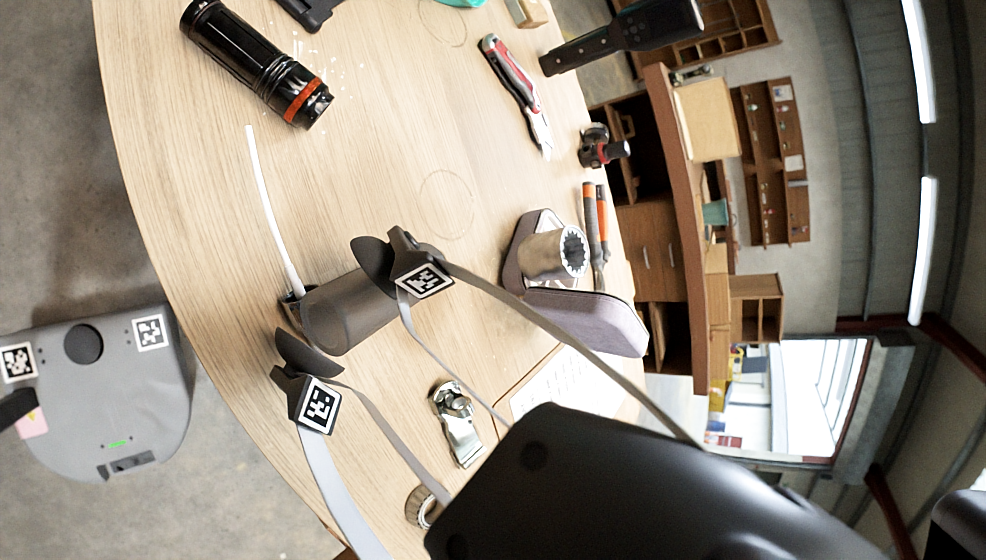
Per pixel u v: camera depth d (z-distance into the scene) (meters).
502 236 0.327
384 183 0.230
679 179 1.506
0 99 0.220
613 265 0.549
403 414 0.227
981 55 1.000
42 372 0.244
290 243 0.177
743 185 3.452
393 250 0.152
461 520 0.054
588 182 0.438
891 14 1.574
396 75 0.239
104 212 0.423
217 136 0.142
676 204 1.567
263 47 0.135
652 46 0.322
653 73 1.358
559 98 0.450
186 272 0.130
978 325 1.513
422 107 0.259
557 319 0.265
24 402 0.200
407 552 0.209
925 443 2.138
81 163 0.376
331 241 0.197
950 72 1.370
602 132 0.464
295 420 0.101
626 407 0.584
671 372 2.079
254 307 0.158
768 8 2.360
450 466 0.254
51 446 0.231
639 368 0.648
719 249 1.784
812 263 3.165
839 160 2.548
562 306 0.249
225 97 0.144
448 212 0.276
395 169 0.237
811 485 4.075
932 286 2.162
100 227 0.417
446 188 0.275
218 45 0.121
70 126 0.347
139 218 0.111
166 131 0.120
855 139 2.427
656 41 0.314
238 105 0.150
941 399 1.985
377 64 0.225
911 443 2.427
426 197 0.259
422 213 0.255
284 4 0.159
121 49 0.093
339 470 0.183
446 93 0.280
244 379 0.149
